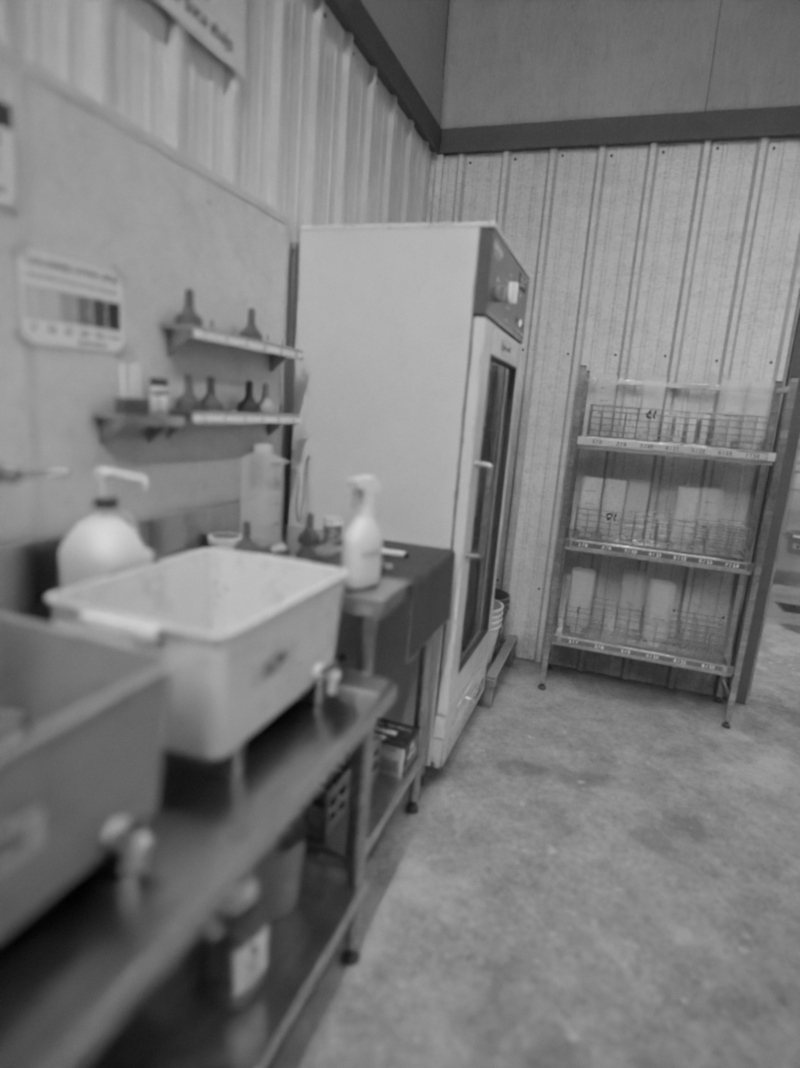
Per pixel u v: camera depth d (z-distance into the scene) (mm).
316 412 2074
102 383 1358
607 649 2965
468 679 2383
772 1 2604
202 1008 1123
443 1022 1361
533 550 3362
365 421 2021
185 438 1642
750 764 2536
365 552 1411
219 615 1459
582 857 1919
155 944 670
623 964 1543
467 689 2405
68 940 710
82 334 1287
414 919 1636
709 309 2894
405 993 1423
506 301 2082
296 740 1174
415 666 2107
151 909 763
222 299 1705
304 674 1221
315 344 2034
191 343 1612
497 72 3010
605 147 2912
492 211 3143
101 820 743
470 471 1935
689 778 2402
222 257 1680
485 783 2271
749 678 3071
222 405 1641
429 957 1523
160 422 1422
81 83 1232
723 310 2876
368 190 2482
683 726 2823
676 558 2793
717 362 2920
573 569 3307
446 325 1881
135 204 1373
